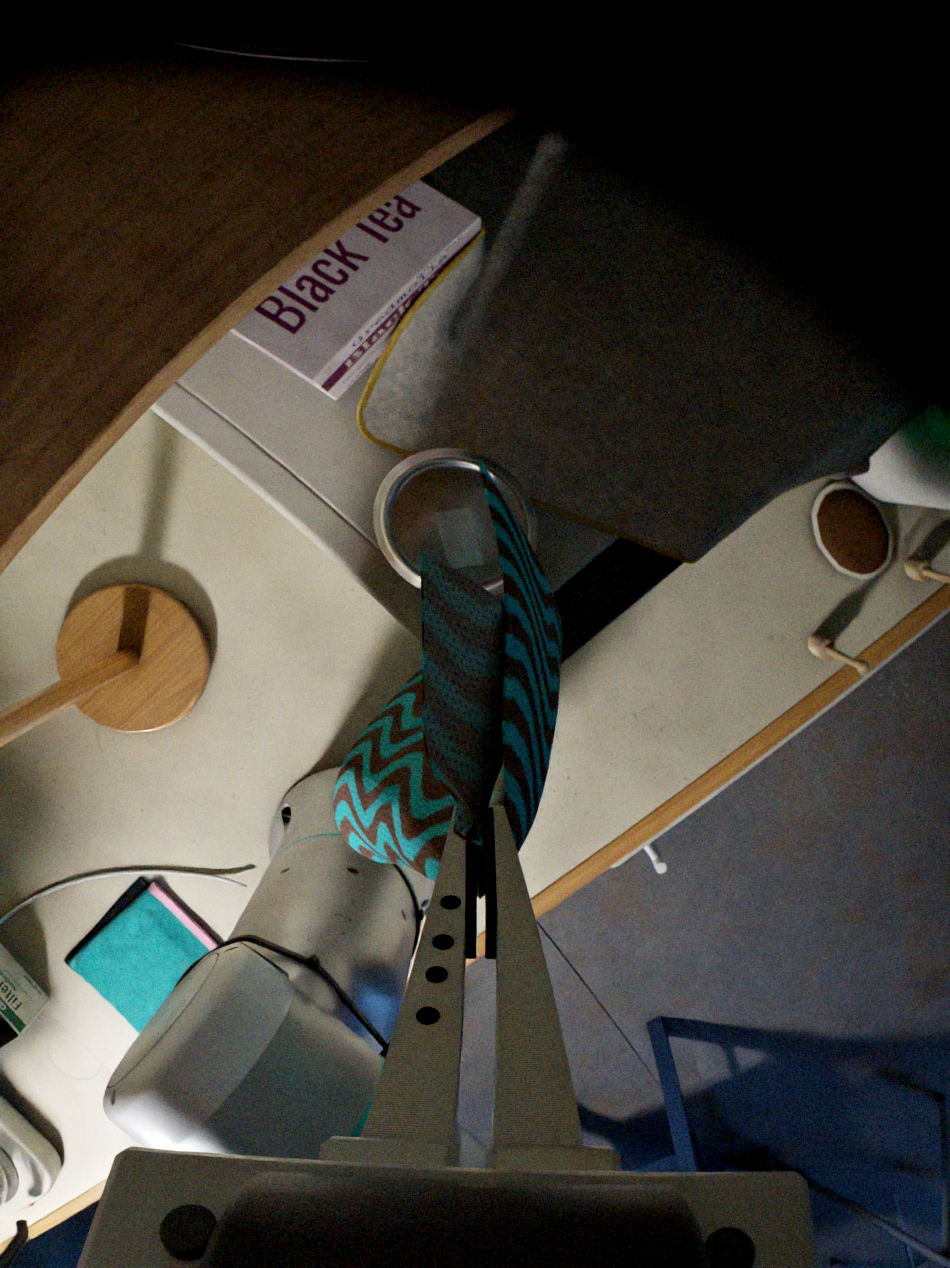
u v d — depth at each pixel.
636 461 0.333
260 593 0.688
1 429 0.262
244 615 0.703
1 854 0.903
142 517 0.678
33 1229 1.210
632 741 0.652
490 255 0.291
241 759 0.774
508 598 0.186
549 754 0.235
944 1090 1.514
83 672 0.649
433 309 0.300
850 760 1.285
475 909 0.150
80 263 0.218
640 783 0.668
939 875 1.303
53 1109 1.071
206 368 0.375
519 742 0.190
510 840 0.160
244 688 0.738
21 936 0.950
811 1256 0.070
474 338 0.324
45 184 0.199
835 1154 1.711
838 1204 1.605
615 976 1.700
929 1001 1.438
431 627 0.172
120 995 0.936
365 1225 0.067
